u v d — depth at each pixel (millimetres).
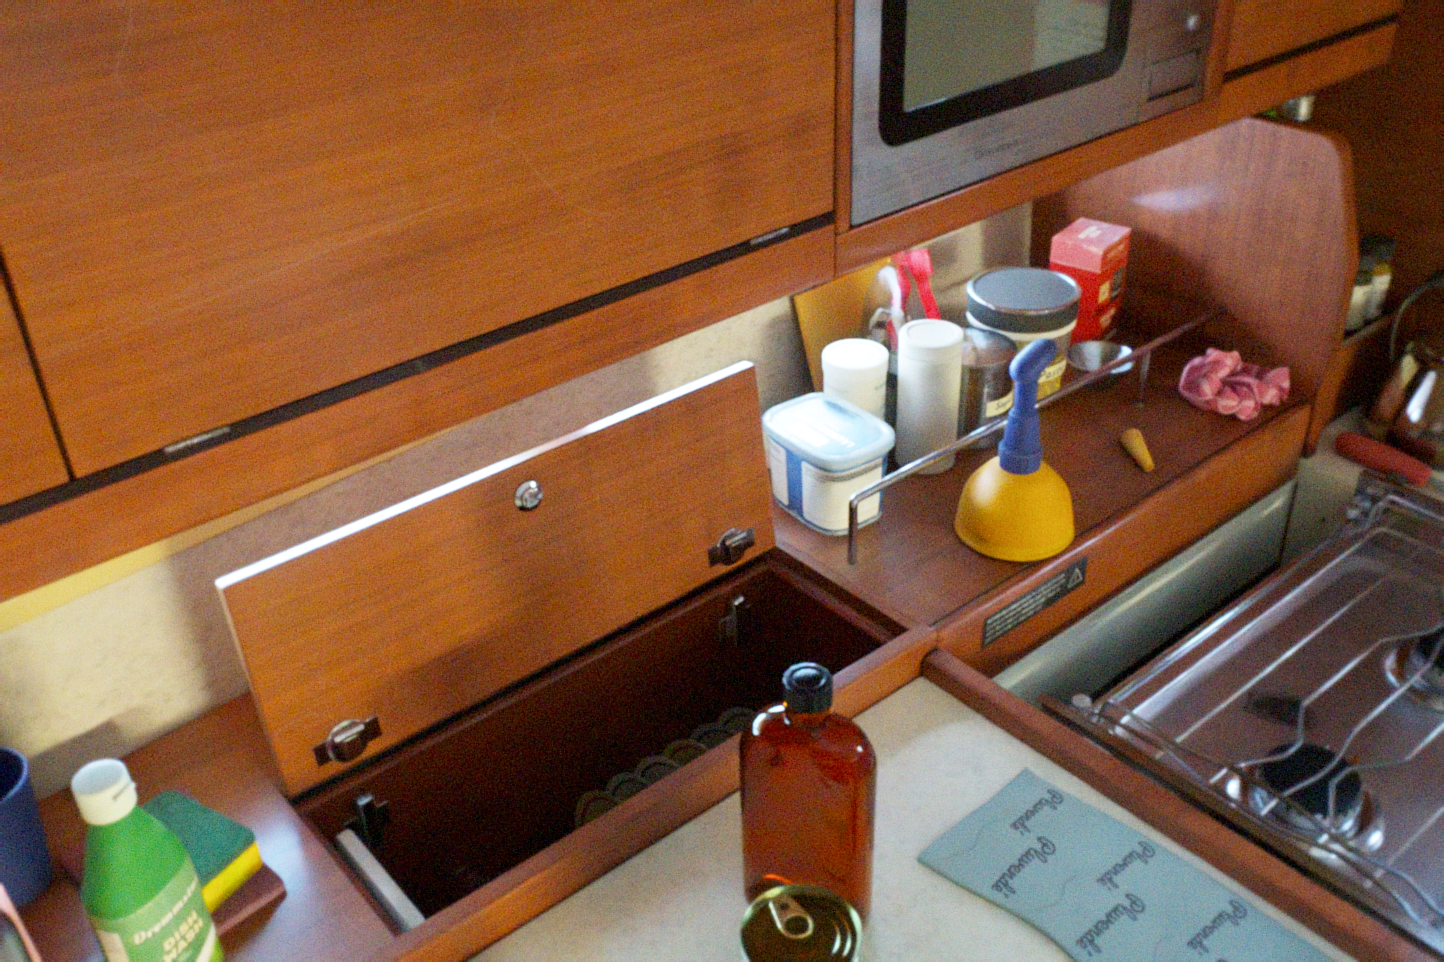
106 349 751
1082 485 1391
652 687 1282
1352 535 1498
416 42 799
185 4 707
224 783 1068
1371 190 1663
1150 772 1119
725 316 1050
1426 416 1512
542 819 1255
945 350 1342
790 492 1347
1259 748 1235
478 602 1111
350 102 787
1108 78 1248
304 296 816
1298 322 1499
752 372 1233
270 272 796
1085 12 1203
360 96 789
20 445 741
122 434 776
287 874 986
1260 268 1511
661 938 964
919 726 1141
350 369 856
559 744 1229
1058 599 1306
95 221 721
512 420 1281
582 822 1265
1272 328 1527
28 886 964
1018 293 1490
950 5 1090
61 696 1052
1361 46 1529
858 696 1148
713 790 1067
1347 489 1524
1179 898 972
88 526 785
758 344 1476
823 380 1501
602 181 925
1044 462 1300
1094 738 1157
